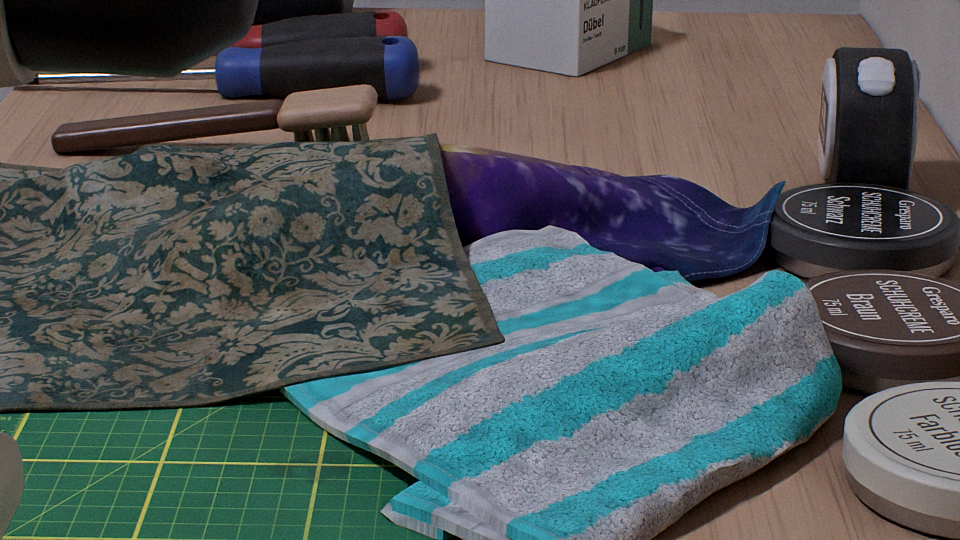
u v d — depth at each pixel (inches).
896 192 32.43
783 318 25.30
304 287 28.57
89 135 36.08
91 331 28.18
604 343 24.97
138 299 28.93
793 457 25.11
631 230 32.27
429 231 29.43
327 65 39.21
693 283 30.70
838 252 30.26
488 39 42.58
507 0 42.01
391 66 39.11
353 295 28.28
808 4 48.13
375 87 39.33
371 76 39.21
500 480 23.14
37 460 24.50
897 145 32.97
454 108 39.45
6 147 36.75
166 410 25.89
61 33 15.69
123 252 29.92
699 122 38.74
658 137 37.79
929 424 24.22
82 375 26.77
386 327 27.27
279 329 27.46
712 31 45.48
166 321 28.29
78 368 26.98
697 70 42.32
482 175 30.41
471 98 40.13
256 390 26.04
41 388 26.33
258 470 24.31
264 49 39.77
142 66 16.00
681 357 24.83
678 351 24.86
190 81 41.07
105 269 29.81
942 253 30.60
